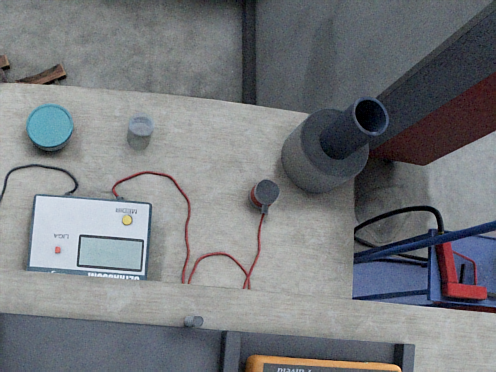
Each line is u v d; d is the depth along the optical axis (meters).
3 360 0.438
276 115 0.891
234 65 1.765
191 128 0.888
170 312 0.454
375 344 0.442
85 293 0.453
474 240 1.130
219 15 1.773
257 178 0.886
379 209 1.749
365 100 0.673
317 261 0.881
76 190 0.881
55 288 0.453
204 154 0.886
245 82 1.714
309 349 0.442
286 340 0.442
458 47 0.667
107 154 0.884
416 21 0.726
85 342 0.440
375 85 0.863
